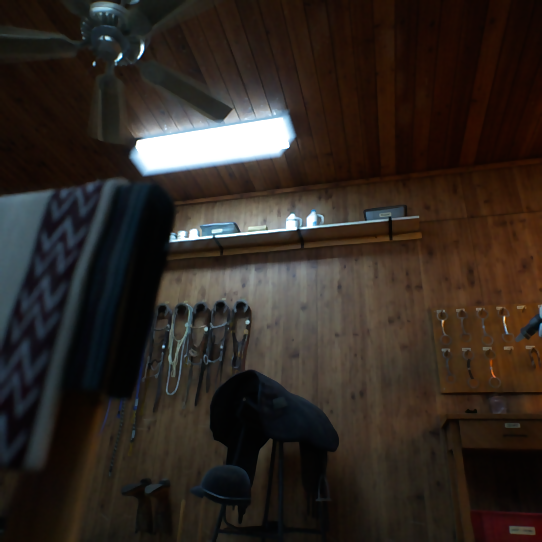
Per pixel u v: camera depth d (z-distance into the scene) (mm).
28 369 767
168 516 2893
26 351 787
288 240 3737
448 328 3129
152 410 3413
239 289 3703
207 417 3284
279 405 2381
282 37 2706
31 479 777
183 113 3286
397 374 3093
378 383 3097
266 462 3044
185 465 3168
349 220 3743
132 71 2970
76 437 792
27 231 933
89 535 3113
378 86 3002
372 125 3321
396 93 3048
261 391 2345
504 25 2583
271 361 3357
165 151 3546
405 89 3016
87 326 809
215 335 3568
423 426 2909
